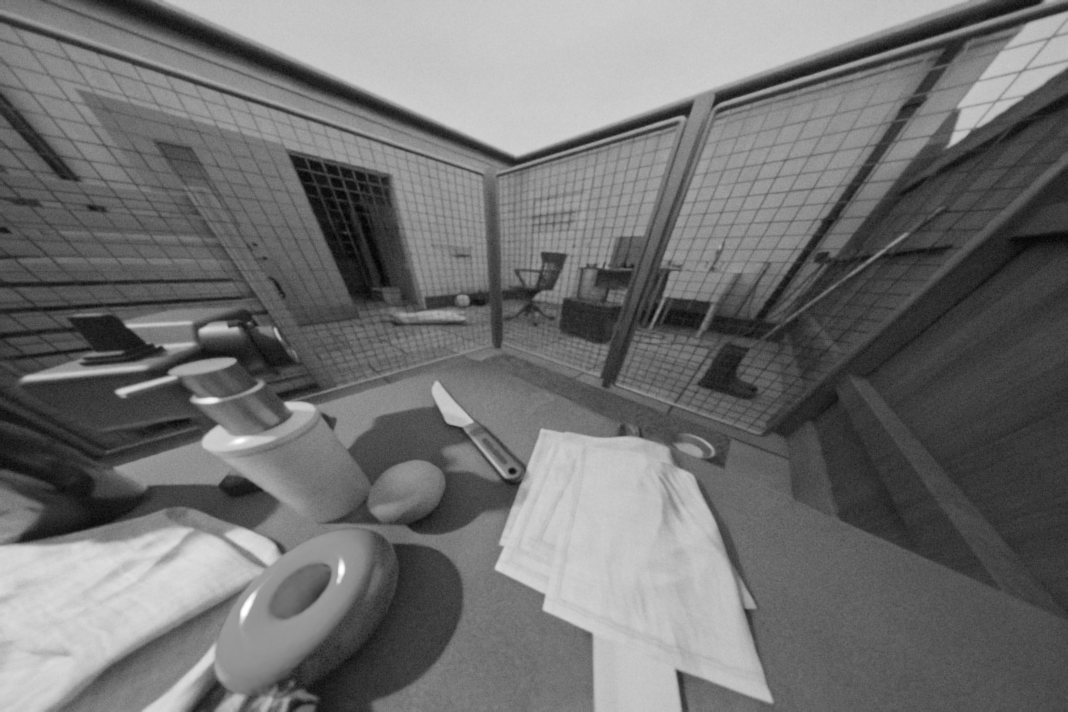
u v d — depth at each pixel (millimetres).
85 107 1453
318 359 1257
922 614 165
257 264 956
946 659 146
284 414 161
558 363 1683
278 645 111
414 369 1663
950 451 482
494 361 1832
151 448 938
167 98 1607
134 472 254
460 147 2933
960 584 181
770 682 136
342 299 2743
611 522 200
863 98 1661
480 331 2588
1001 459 404
